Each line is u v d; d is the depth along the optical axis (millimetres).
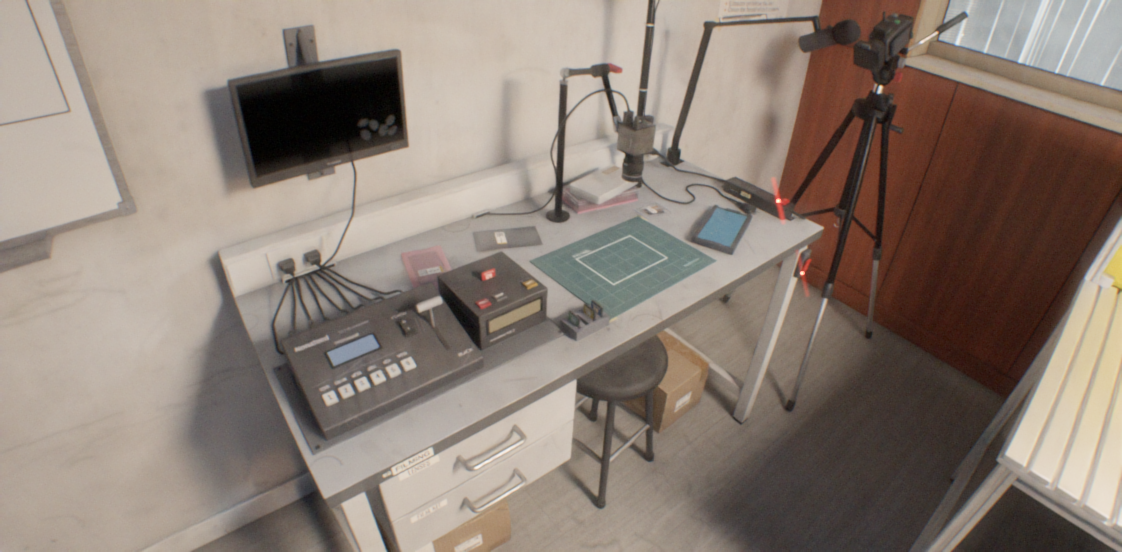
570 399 1023
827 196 2334
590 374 1354
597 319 1040
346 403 818
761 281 2538
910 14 1811
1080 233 1597
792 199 1952
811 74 2203
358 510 802
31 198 780
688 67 1736
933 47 1945
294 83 908
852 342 2201
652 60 1619
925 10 1796
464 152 1355
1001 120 1690
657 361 1403
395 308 957
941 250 2002
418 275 1152
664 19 1570
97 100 801
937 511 1307
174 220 976
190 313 1076
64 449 999
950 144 1855
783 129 2310
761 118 2155
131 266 954
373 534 852
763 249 1316
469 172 1393
